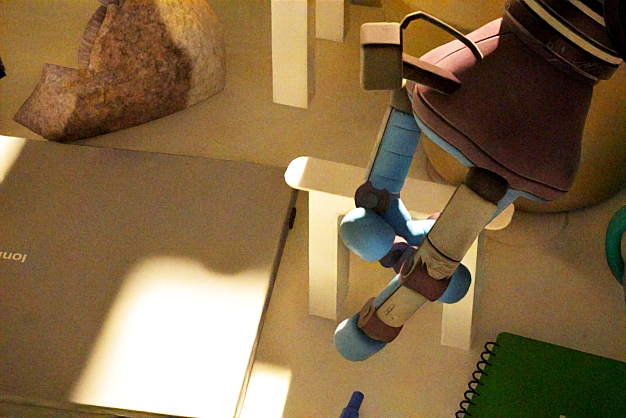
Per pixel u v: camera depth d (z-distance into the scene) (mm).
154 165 1172
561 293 1117
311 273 1080
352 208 1038
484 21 1024
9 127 1238
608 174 1148
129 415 1012
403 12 1083
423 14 783
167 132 1235
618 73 1060
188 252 1109
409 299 832
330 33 1311
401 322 842
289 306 1107
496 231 1160
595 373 1049
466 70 820
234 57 1299
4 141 1190
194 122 1243
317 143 1226
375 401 1049
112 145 1224
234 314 1069
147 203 1144
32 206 1141
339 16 1299
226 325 1062
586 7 804
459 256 824
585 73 817
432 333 1090
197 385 1026
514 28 822
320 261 1072
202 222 1130
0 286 1086
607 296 1115
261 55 1301
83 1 1351
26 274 1094
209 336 1055
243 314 1069
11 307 1073
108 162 1174
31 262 1102
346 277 1101
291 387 1057
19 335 1055
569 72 818
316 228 1056
